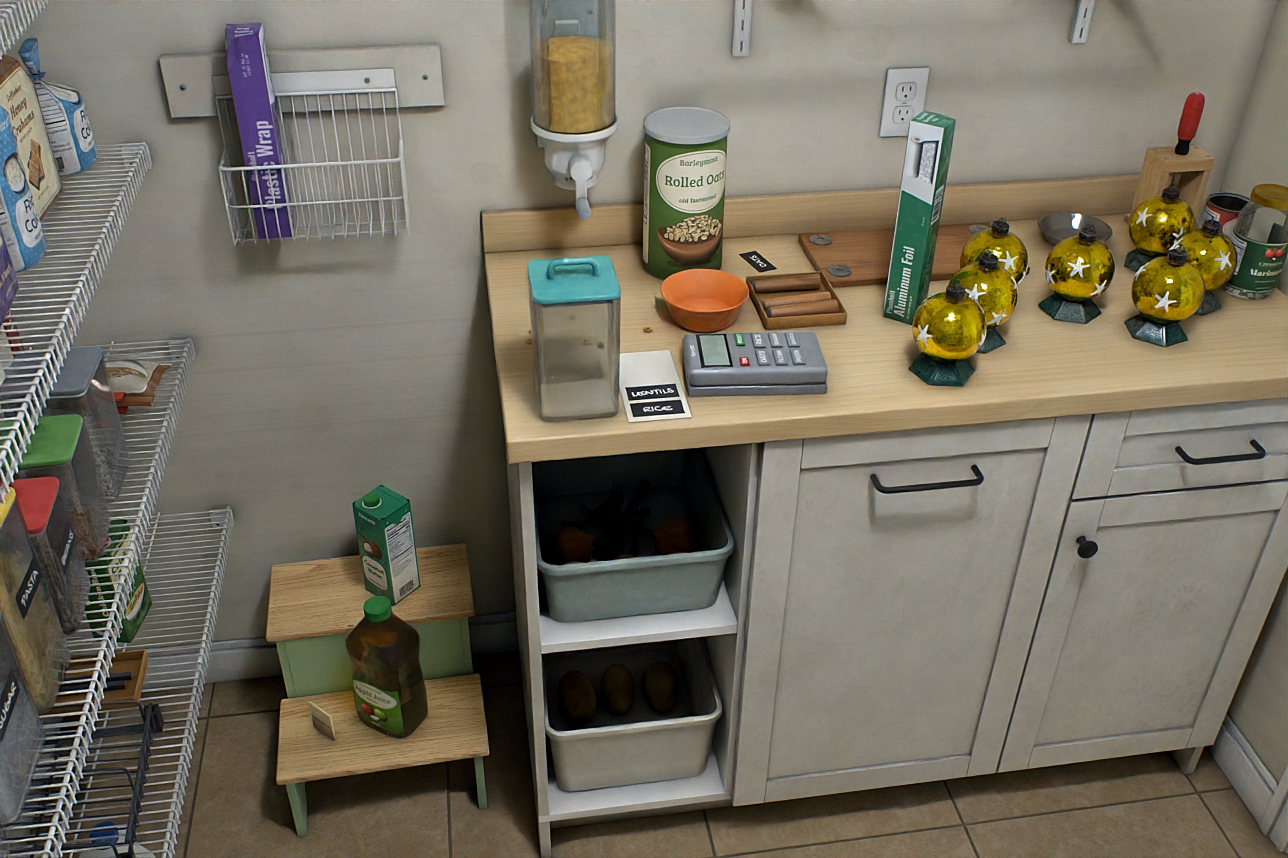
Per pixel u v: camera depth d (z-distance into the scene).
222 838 2.149
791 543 1.766
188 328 2.014
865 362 1.741
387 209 1.952
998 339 1.780
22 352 1.324
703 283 1.866
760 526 1.738
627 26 1.846
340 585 2.215
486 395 2.181
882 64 1.945
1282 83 1.993
